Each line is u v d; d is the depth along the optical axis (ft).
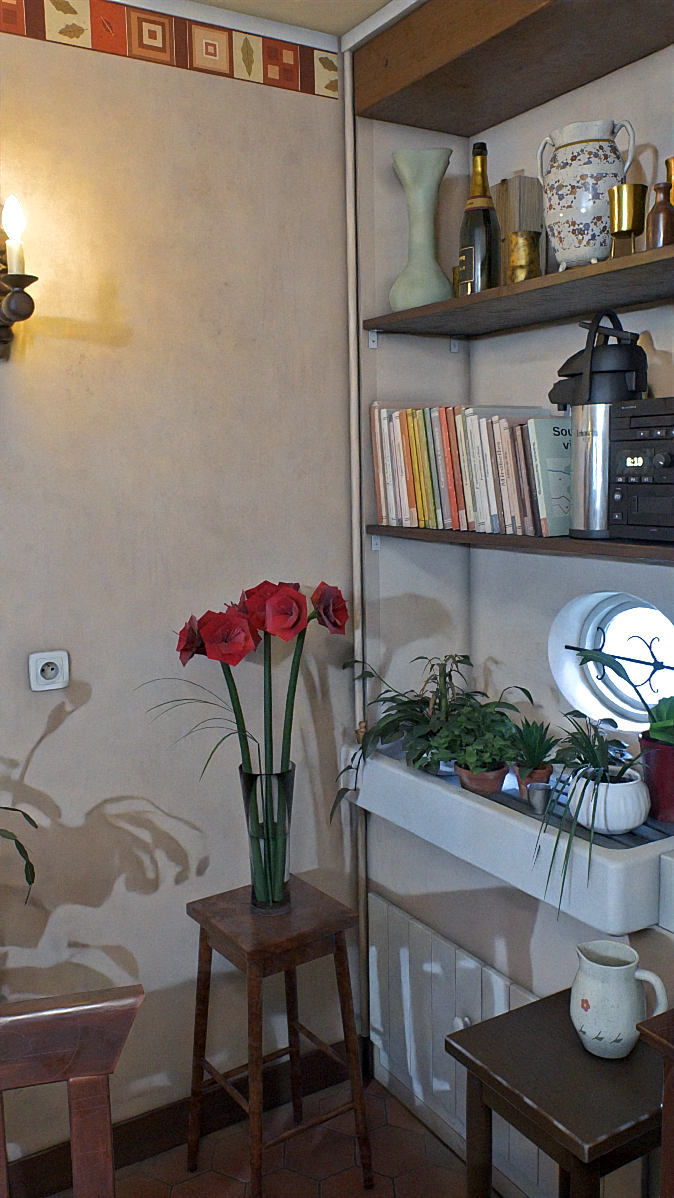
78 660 6.863
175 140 6.852
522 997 6.561
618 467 5.714
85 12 6.457
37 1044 3.046
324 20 7.132
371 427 7.745
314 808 7.988
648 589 6.806
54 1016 3.064
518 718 8.071
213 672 7.405
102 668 6.957
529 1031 5.200
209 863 7.548
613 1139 4.410
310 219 7.446
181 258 6.959
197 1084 7.219
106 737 7.025
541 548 6.161
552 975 6.394
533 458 6.210
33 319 6.483
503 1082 4.786
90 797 7.008
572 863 5.670
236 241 7.158
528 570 7.822
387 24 6.953
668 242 5.330
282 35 7.172
